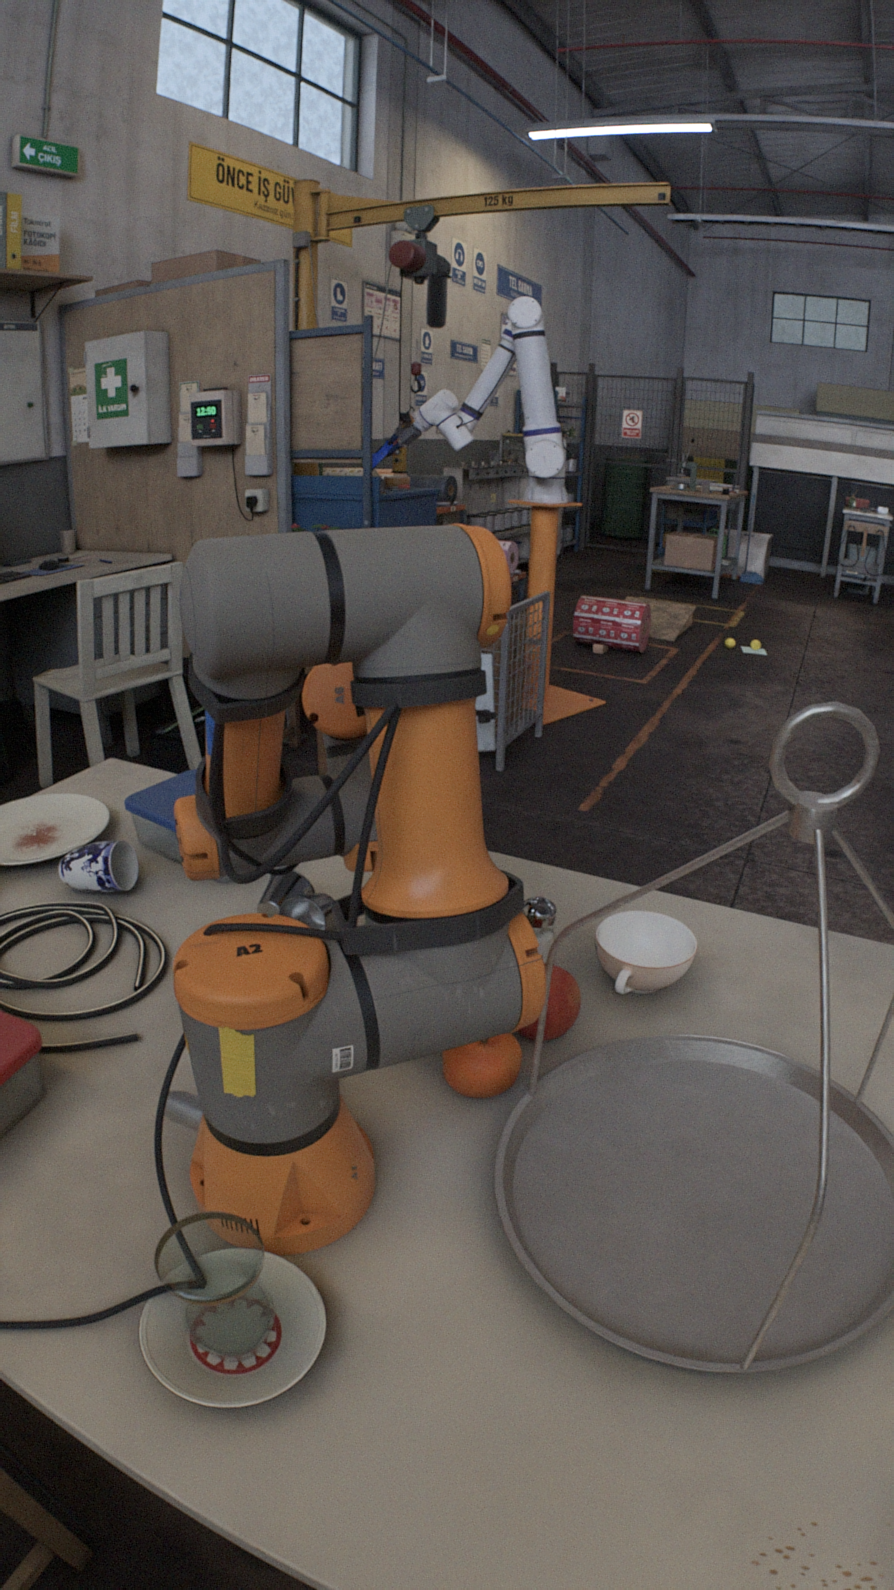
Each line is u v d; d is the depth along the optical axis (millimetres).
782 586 7491
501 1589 297
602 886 930
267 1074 440
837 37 5665
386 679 445
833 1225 501
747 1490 340
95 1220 495
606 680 4265
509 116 6144
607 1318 446
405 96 4730
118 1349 409
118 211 3138
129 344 2820
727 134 8610
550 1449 371
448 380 6386
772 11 5347
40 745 2802
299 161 4084
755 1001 740
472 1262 488
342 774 421
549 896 908
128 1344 414
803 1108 608
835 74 6512
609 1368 417
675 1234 504
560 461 3169
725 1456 360
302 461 2948
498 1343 434
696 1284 466
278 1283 455
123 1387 387
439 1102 623
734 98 7083
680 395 7853
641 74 6993
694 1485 346
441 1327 443
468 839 479
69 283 2862
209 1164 485
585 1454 367
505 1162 548
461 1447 372
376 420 5593
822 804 400
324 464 5176
